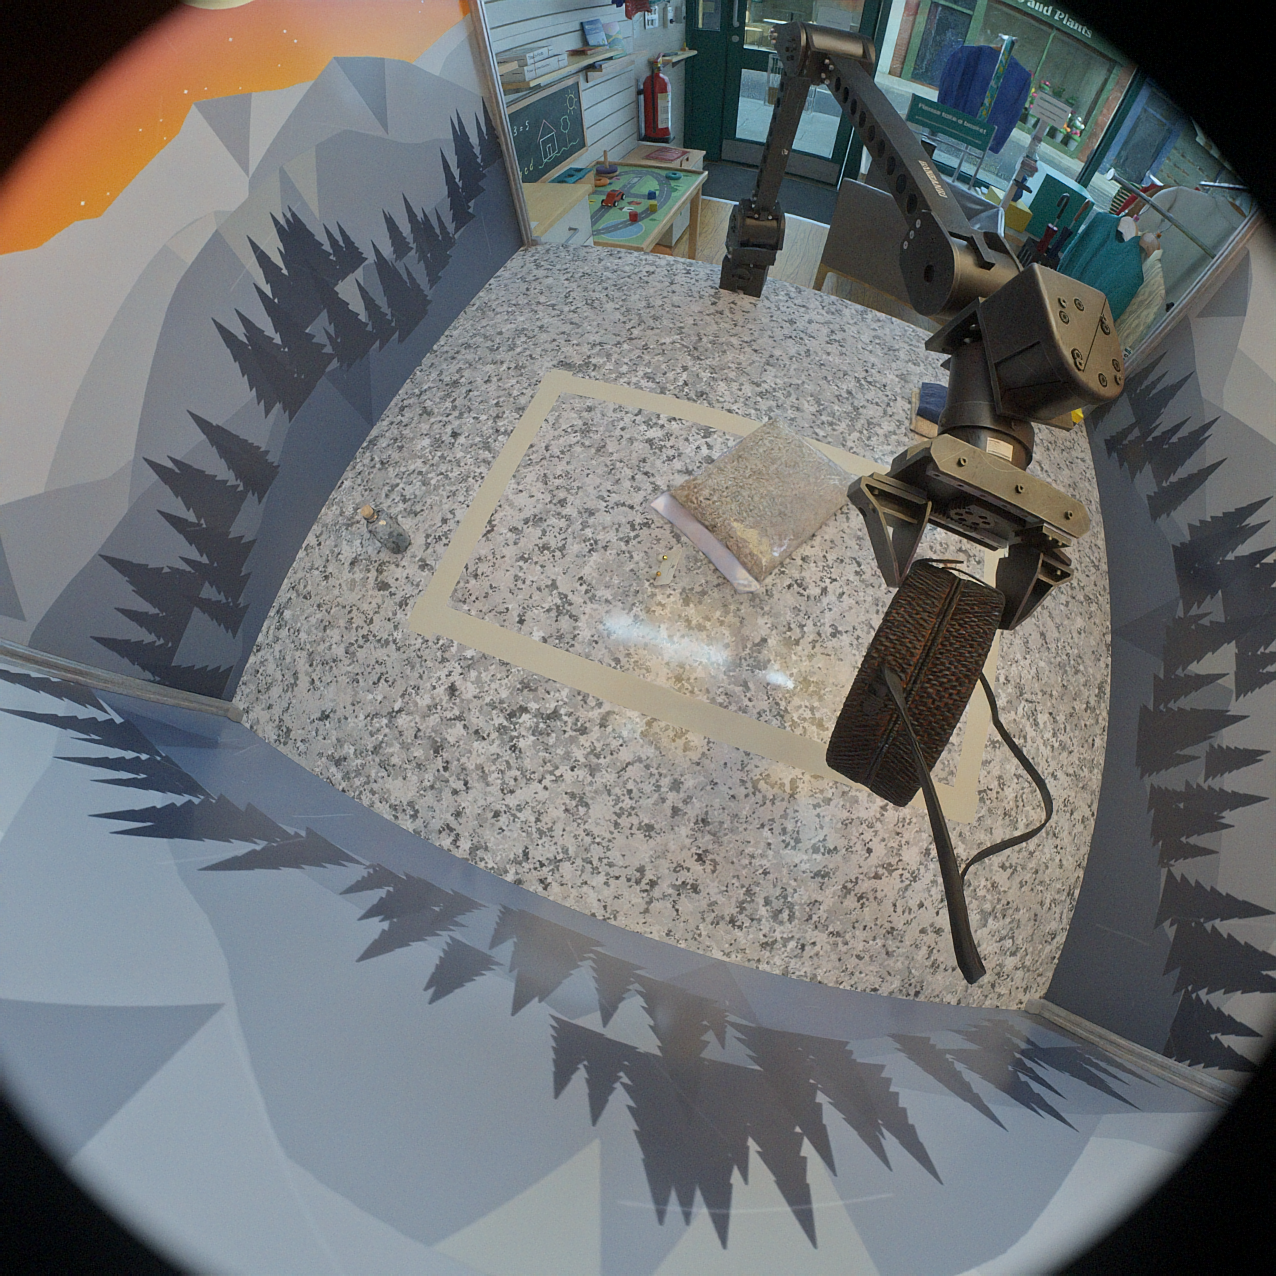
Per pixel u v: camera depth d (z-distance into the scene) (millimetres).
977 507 206
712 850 503
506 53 765
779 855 496
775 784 519
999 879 457
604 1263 76
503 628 591
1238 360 235
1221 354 266
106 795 208
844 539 599
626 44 1195
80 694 299
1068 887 437
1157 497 445
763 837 503
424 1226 74
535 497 642
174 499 404
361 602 615
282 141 283
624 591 595
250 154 261
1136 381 480
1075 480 612
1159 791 355
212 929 175
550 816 524
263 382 464
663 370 698
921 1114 188
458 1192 96
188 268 286
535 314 762
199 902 188
